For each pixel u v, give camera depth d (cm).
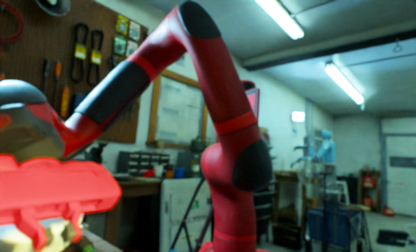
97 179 37.4
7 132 31.4
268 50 346.7
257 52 355.9
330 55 317.3
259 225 312.6
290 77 451.4
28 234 27.3
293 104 529.3
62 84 190.6
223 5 250.7
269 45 331.4
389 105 599.7
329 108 677.4
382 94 514.7
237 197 77.7
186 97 294.8
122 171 216.0
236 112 56.8
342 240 270.4
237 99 56.9
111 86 58.1
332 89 504.8
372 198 670.8
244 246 75.0
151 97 255.7
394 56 338.4
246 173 58.7
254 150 57.9
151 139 252.7
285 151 495.1
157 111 259.0
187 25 55.9
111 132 219.8
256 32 299.7
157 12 263.1
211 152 72.0
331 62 369.1
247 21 277.0
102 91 57.3
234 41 327.1
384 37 265.3
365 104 606.2
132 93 60.9
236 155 58.4
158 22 263.9
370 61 359.0
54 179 32.7
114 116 58.6
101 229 214.1
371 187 639.3
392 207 637.0
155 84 257.6
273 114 459.1
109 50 219.8
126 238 231.7
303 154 562.2
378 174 662.8
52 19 186.4
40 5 170.0
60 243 41.7
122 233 228.7
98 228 212.1
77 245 44.9
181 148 285.9
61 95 189.9
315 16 258.5
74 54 193.8
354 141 716.3
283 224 348.3
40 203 28.9
